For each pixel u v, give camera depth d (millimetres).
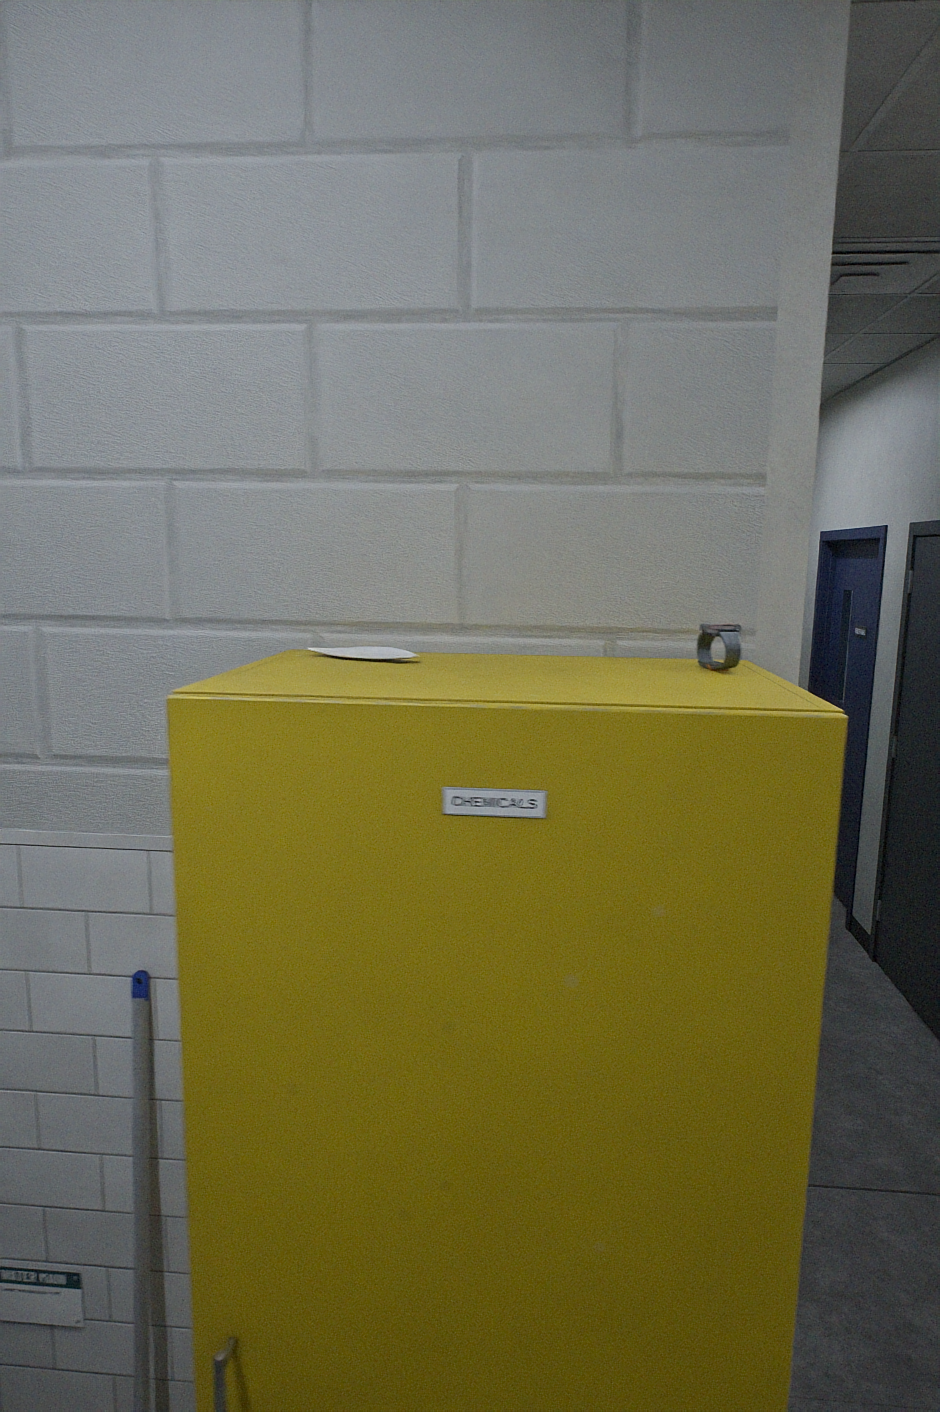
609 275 1145
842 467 5153
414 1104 886
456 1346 928
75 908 1346
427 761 828
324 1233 919
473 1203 899
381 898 854
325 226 1164
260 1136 907
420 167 1143
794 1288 885
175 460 1230
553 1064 867
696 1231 883
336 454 1211
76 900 1343
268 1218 922
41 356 1222
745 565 1190
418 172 1144
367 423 1201
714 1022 846
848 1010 3951
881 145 2129
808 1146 859
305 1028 883
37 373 1227
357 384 1193
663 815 817
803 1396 2120
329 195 1157
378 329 1180
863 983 4207
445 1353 931
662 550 1195
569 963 849
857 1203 2762
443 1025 870
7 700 1309
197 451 1226
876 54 1749
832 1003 4011
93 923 1347
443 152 1137
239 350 1199
